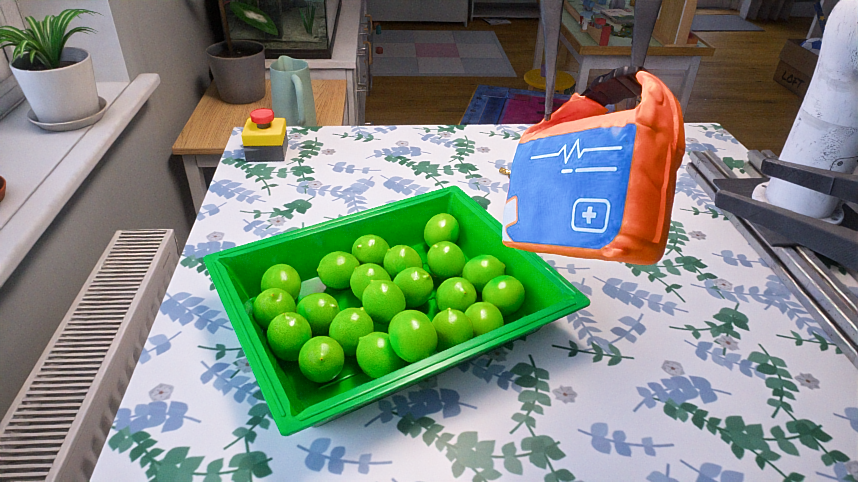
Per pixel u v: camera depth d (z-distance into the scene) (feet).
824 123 2.581
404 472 1.883
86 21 3.748
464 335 2.136
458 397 2.130
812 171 1.193
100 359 2.720
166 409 2.048
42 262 2.935
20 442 2.356
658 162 1.247
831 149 2.610
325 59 5.794
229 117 4.978
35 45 3.123
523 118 7.353
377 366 2.077
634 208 1.235
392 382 1.921
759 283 2.703
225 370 2.197
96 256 3.490
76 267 3.261
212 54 5.162
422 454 1.938
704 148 3.789
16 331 2.716
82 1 3.676
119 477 1.836
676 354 2.331
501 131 3.894
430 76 12.462
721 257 2.854
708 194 3.301
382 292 2.270
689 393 2.175
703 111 11.439
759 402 2.150
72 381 2.626
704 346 2.371
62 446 2.347
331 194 3.205
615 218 1.249
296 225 2.962
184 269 2.659
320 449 1.941
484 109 7.540
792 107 11.752
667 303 2.574
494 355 2.299
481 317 2.231
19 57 3.310
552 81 1.589
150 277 3.201
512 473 1.892
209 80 5.828
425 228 2.771
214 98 5.285
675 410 2.111
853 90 2.472
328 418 1.814
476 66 12.960
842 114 2.521
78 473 2.430
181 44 5.029
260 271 2.497
